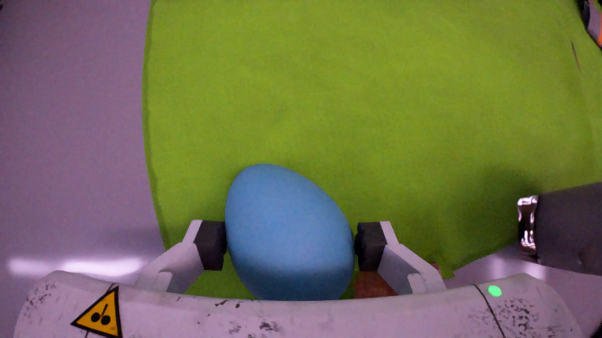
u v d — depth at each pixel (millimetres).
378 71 175
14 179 145
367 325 64
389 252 102
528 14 203
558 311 55
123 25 170
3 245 134
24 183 146
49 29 167
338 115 168
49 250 141
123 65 165
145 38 169
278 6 178
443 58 181
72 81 161
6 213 140
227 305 69
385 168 165
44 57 162
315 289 98
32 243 140
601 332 151
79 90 161
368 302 72
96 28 169
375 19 182
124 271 145
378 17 183
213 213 155
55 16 169
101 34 168
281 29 175
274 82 169
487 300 67
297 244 98
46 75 160
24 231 140
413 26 184
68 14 170
